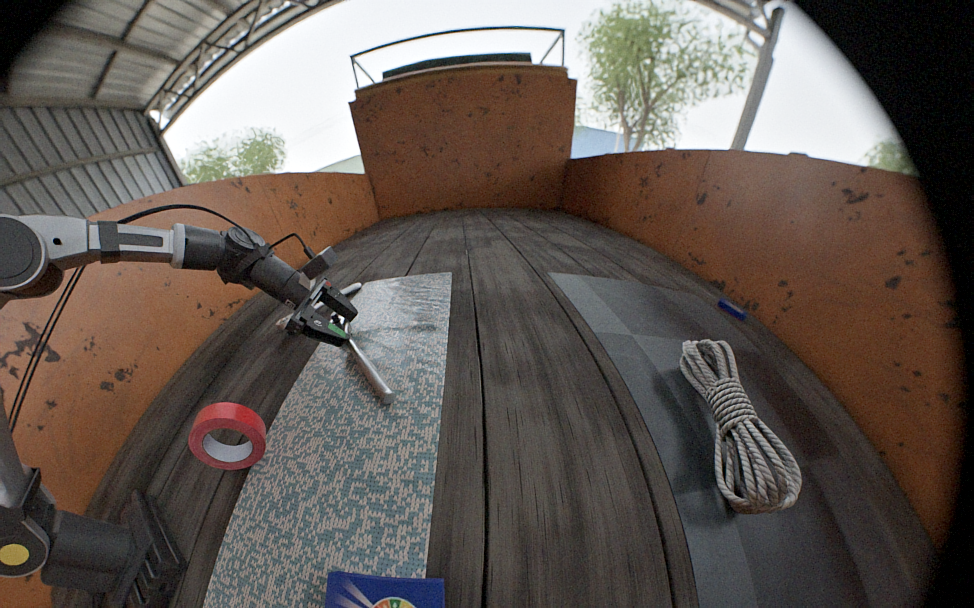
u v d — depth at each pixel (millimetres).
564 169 1252
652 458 169
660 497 144
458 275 499
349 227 1374
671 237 569
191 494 211
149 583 99
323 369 330
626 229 849
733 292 359
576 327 319
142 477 215
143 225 245
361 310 442
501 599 128
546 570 135
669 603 87
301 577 149
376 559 159
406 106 994
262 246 216
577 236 771
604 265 509
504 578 138
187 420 318
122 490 174
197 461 247
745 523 92
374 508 188
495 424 228
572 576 127
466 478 197
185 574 143
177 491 215
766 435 91
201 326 507
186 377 337
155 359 369
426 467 208
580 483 174
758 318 286
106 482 179
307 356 365
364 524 178
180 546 162
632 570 115
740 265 304
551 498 171
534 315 350
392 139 1238
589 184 1034
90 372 201
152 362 361
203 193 375
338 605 121
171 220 315
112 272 210
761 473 78
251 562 156
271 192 647
